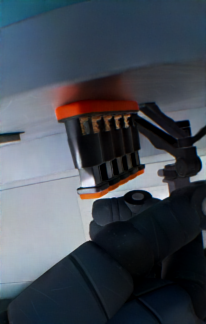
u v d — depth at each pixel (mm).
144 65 124
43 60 133
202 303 95
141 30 117
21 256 951
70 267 93
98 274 90
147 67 124
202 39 111
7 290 1012
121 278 91
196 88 233
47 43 129
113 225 100
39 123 326
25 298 92
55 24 125
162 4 109
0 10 146
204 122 675
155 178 770
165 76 154
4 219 920
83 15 120
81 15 121
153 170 764
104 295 88
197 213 101
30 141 801
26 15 145
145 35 118
